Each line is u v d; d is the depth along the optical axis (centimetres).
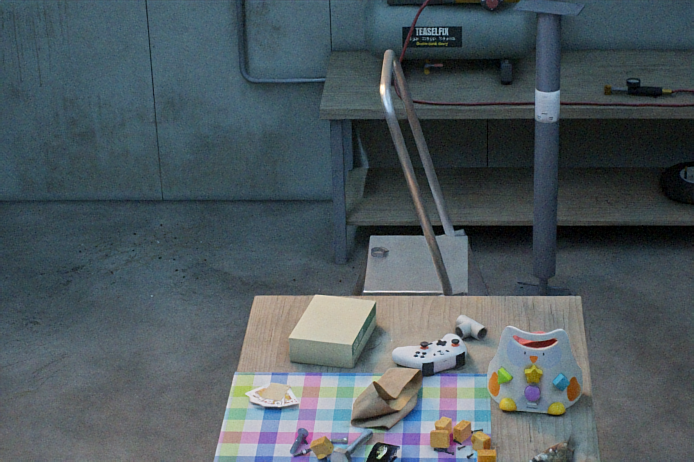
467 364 366.5
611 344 543.1
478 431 335.9
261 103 630.2
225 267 599.2
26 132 641.2
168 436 502.6
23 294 585.3
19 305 578.2
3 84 633.1
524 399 347.7
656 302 567.0
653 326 552.6
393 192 612.8
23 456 494.8
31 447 499.0
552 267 564.7
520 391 347.3
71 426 508.8
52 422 511.1
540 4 529.7
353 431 343.9
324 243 613.8
